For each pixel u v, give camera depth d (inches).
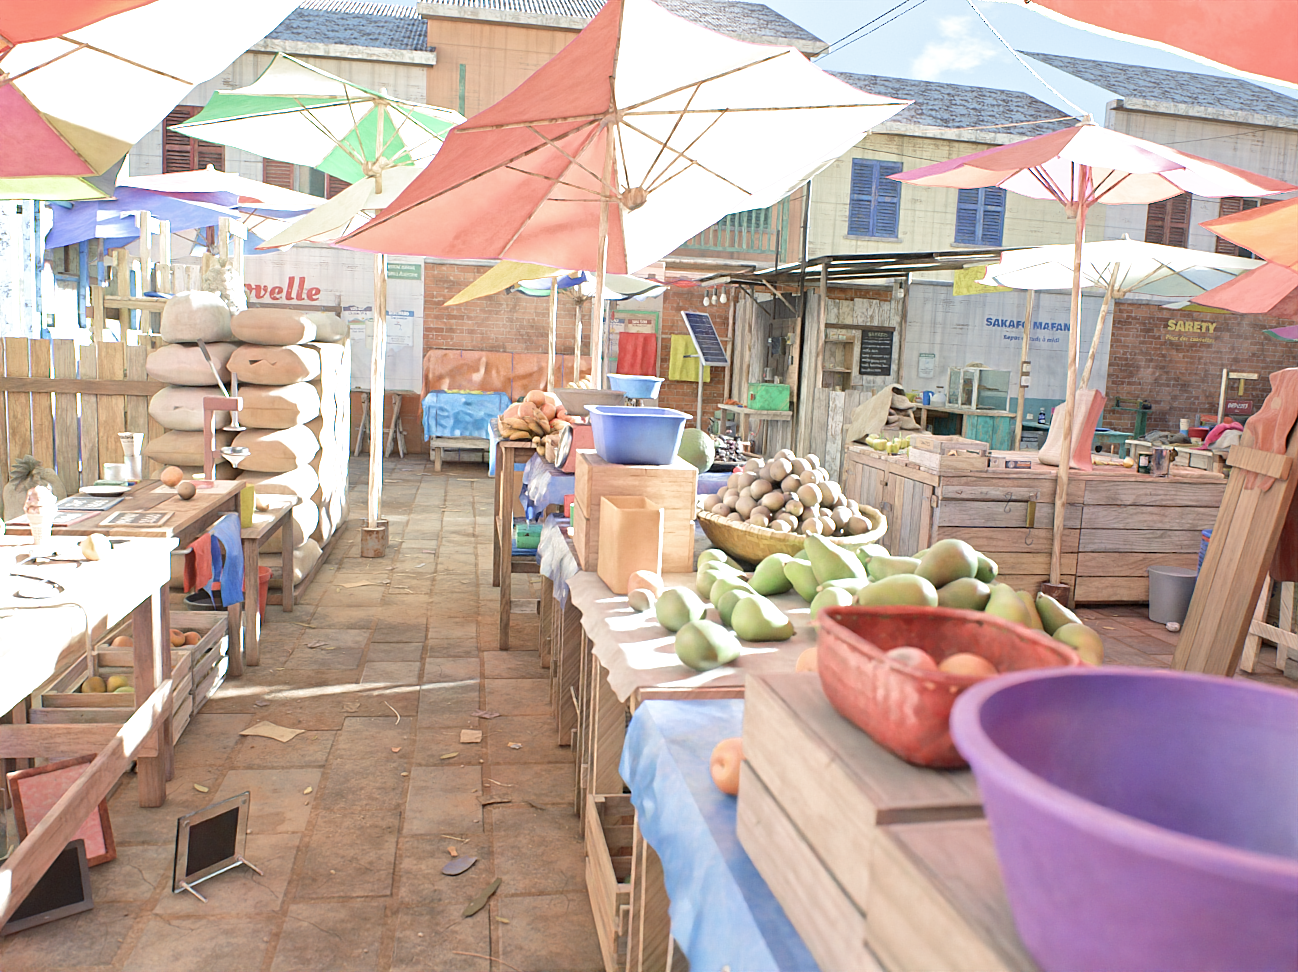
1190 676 30.28
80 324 357.80
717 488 143.09
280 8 150.74
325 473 231.79
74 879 91.04
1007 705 28.95
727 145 199.83
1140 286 333.51
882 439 257.31
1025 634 40.65
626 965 81.54
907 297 502.82
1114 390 533.69
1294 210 220.76
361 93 235.02
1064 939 22.72
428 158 263.82
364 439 471.14
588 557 102.99
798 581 93.51
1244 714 29.60
